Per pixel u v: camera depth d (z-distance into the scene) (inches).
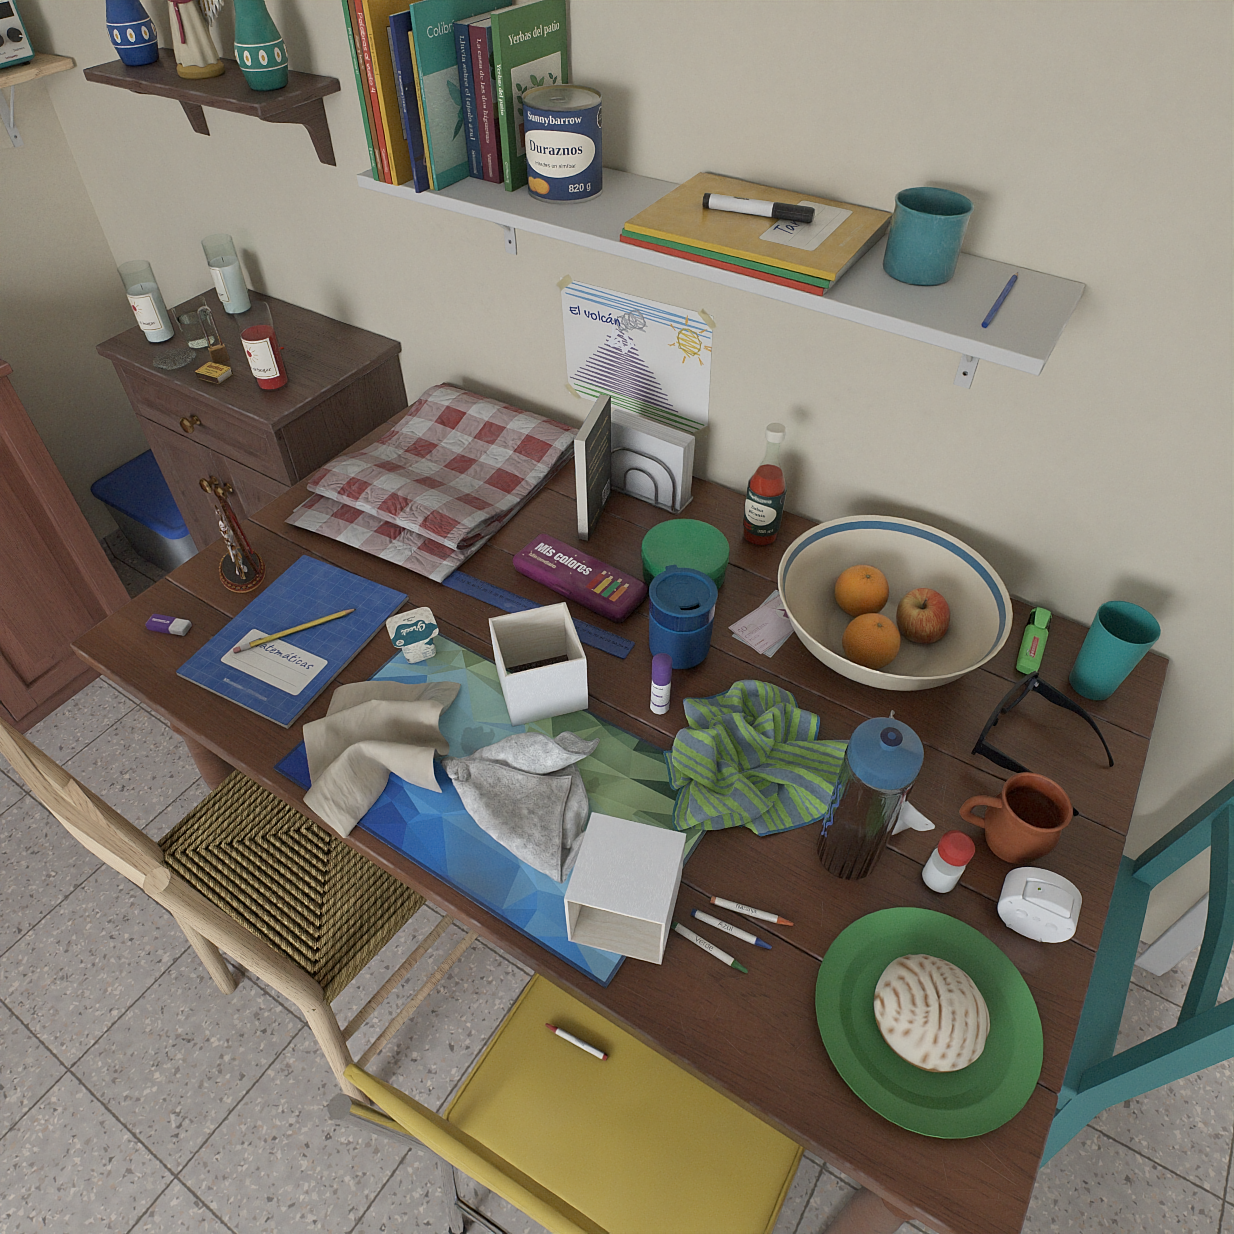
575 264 53.29
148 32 56.03
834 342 47.00
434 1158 55.47
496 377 63.61
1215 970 37.52
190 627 48.32
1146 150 33.90
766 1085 32.12
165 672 46.10
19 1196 53.28
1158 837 55.91
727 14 39.41
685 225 39.58
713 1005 34.20
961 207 37.11
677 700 44.95
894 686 42.25
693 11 40.14
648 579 50.36
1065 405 42.17
